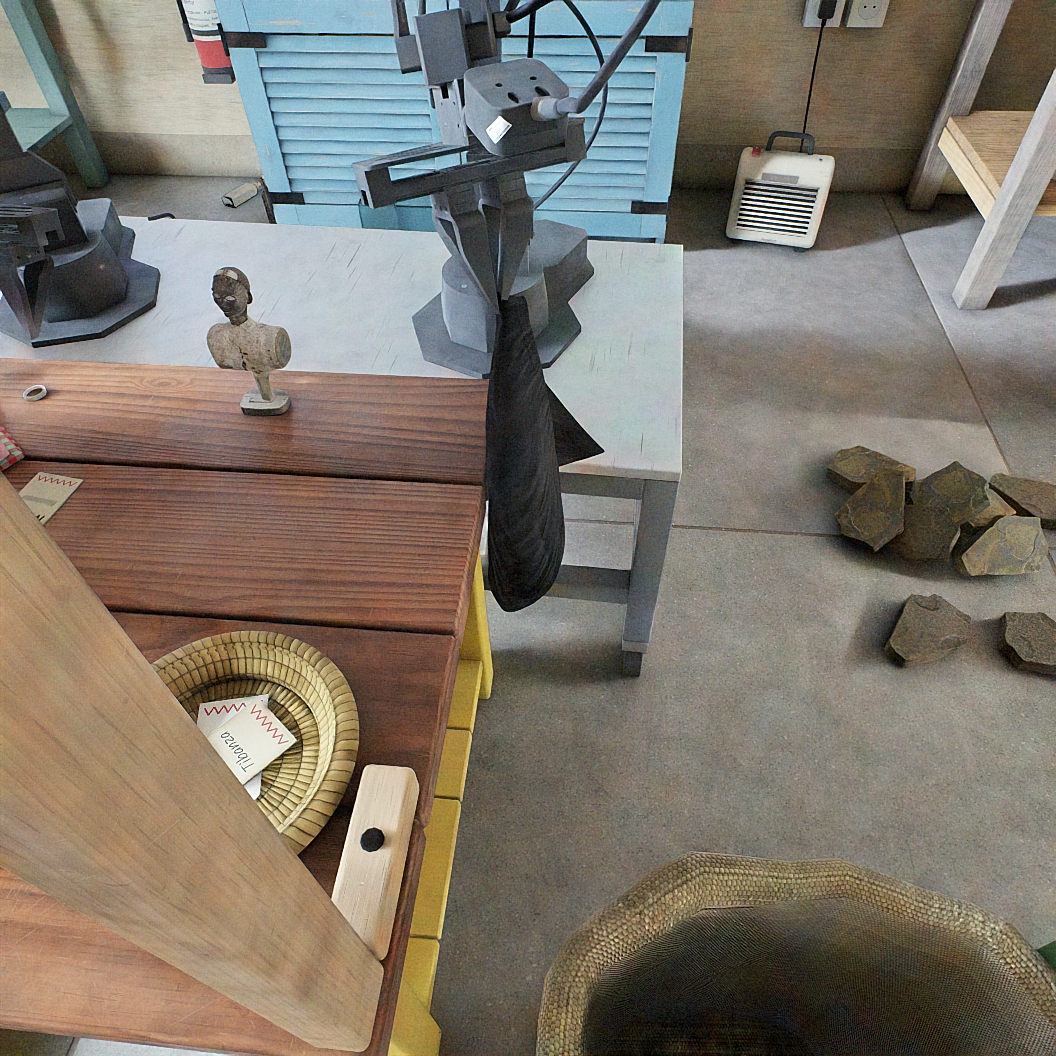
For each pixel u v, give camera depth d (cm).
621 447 81.2
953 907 50.5
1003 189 155.0
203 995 39.8
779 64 189.2
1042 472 136.9
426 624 55.1
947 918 50.2
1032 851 93.4
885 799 98.0
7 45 203.2
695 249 191.6
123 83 207.8
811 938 60.4
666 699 108.1
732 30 184.7
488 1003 83.8
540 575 69.0
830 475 135.7
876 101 193.4
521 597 70.5
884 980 60.1
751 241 193.8
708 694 108.5
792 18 181.7
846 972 62.3
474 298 86.7
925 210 203.1
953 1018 56.8
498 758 102.7
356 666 52.8
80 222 95.9
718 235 196.1
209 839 19.6
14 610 12.4
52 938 41.7
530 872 92.8
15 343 96.1
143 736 16.3
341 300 101.4
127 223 117.0
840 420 147.2
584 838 95.4
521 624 117.1
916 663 110.7
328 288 103.4
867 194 209.8
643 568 91.5
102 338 96.5
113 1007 39.5
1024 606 117.6
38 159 89.7
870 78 189.7
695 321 170.4
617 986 60.5
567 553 126.4
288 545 60.3
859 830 95.5
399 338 95.3
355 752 45.9
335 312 99.5
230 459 67.1
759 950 63.1
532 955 86.8
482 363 90.1
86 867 15.4
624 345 93.4
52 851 14.7
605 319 97.3
